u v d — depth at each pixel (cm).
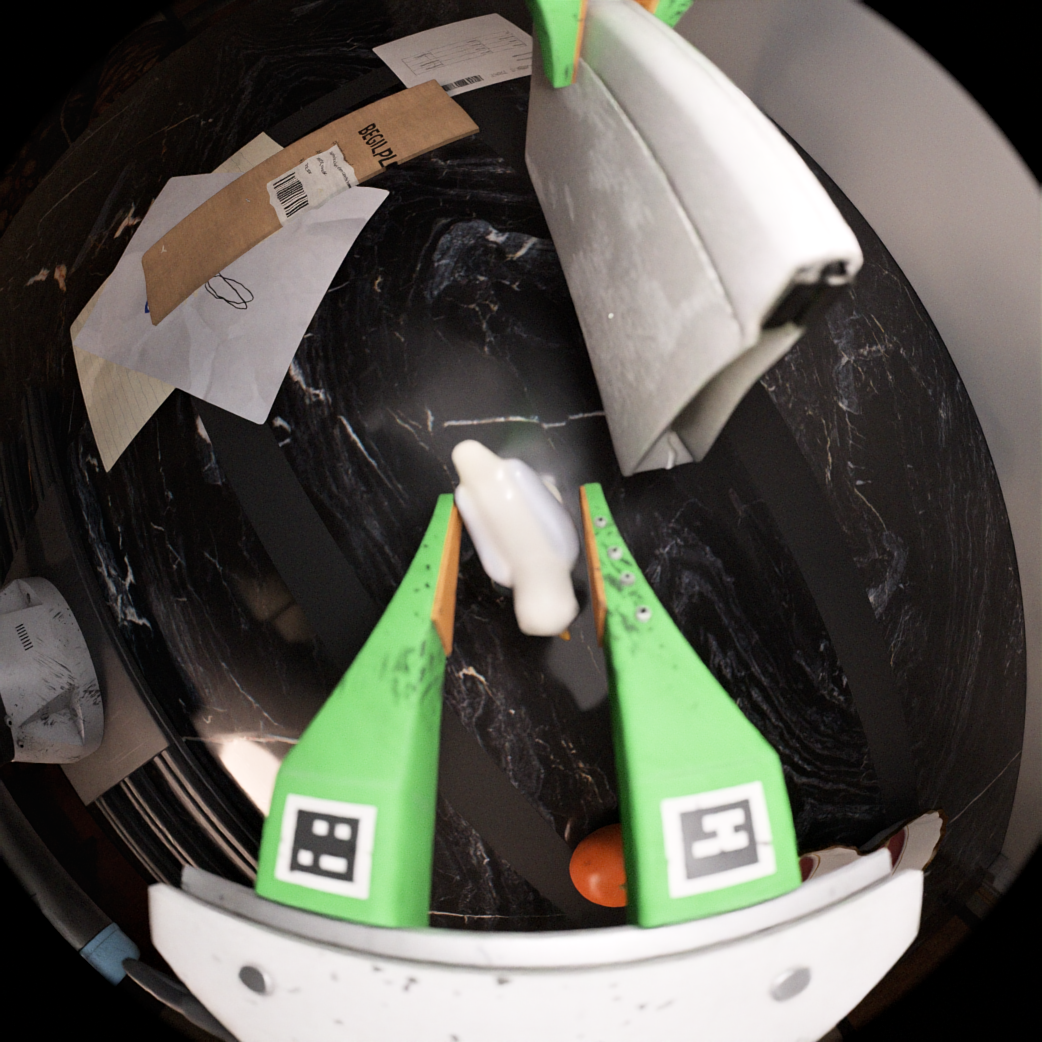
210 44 21.5
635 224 7.2
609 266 9.2
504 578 11.4
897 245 20.3
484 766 21.6
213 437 21.6
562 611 10.2
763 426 21.6
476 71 21.4
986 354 17.8
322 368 21.6
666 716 6.4
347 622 21.6
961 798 21.6
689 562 21.6
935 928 21.7
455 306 21.6
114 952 5.6
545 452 21.6
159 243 20.7
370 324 21.6
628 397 10.3
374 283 21.6
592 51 5.3
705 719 6.2
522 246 21.6
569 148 9.0
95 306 21.3
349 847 5.1
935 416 21.6
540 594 10.3
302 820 5.3
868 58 9.4
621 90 5.2
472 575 21.6
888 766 21.6
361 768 6.1
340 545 21.6
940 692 21.6
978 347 18.3
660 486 21.6
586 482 21.6
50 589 18.4
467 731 21.6
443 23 21.5
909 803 21.6
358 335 21.6
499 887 21.7
